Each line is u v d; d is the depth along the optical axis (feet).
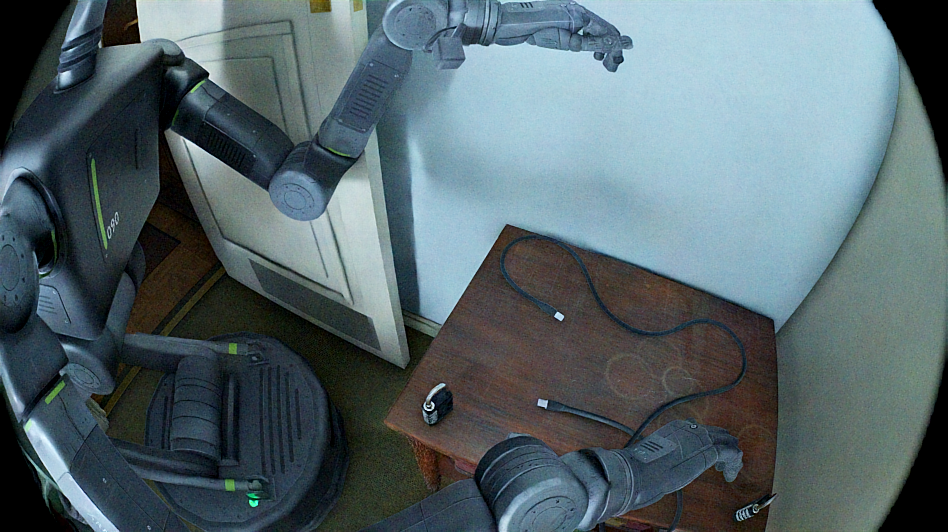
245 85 1.952
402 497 2.795
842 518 0.667
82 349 0.969
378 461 3.000
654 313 2.011
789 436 1.469
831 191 1.358
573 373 1.761
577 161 2.041
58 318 0.727
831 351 1.352
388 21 1.104
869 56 0.738
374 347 3.582
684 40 1.346
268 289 3.909
